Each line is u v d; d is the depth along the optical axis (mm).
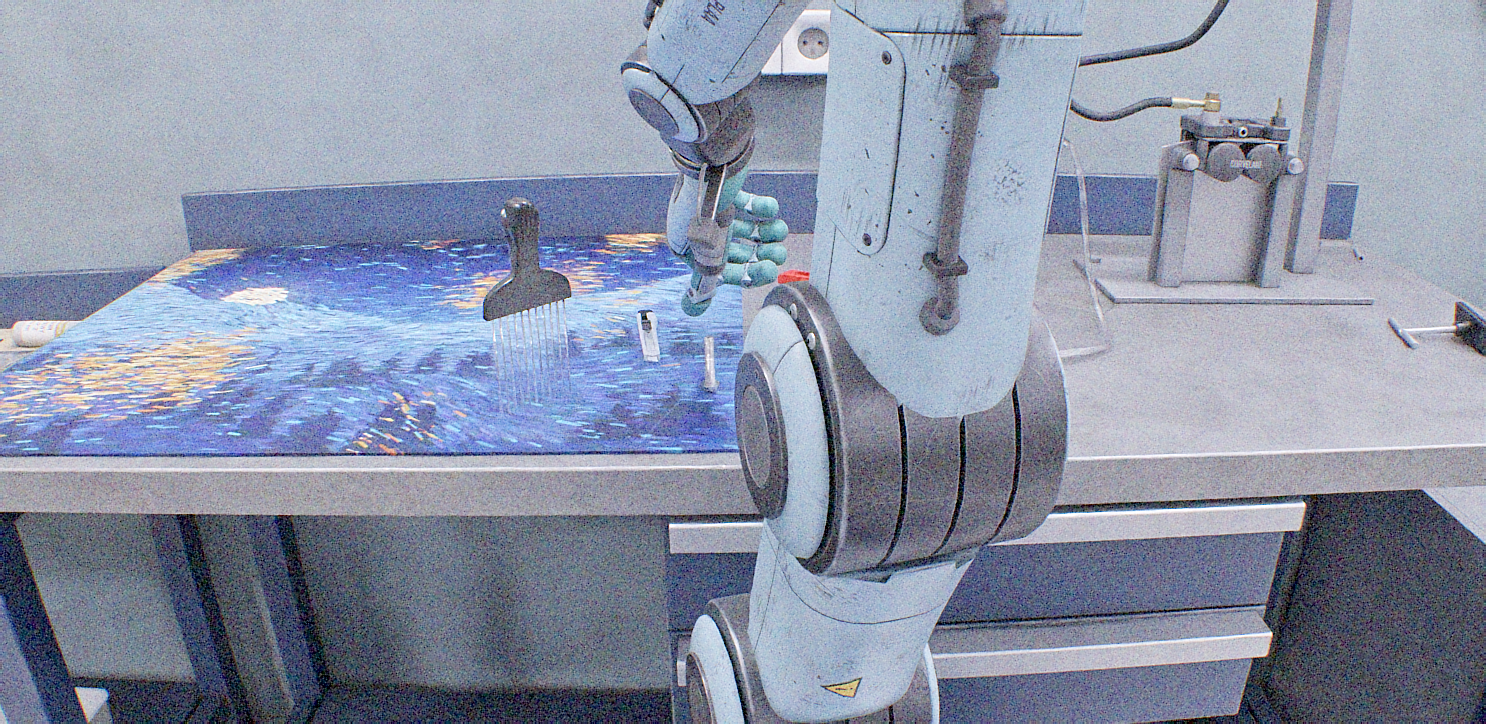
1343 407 827
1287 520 774
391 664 1617
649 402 836
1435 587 1227
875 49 312
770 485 396
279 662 1613
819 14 1207
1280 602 1628
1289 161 1037
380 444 765
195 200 1274
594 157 1313
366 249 1278
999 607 835
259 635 1591
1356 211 1366
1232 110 1308
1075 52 313
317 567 1541
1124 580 830
